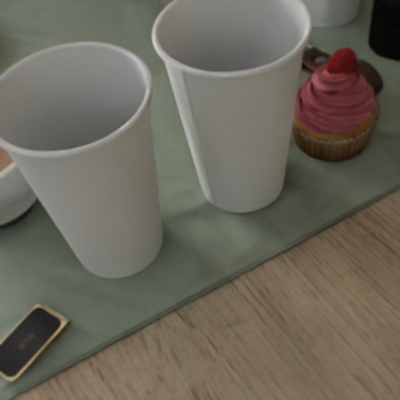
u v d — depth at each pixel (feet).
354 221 1.350
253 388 1.131
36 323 1.235
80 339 1.227
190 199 1.433
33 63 1.109
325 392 1.113
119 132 0.952
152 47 1.826
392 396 1.096
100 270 1.285
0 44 1.916
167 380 1.158
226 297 1.260
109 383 1.166
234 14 1.237
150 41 1.847
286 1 1.159
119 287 1.297
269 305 1.238
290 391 1.121
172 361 1.182
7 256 1.379
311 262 1.294
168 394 1.140
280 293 1.253
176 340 1.209
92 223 1.120
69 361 1.199
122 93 1.167
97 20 1.947
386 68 1.660
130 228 1.173
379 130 1.514
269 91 1.080
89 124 1.245
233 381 1.144
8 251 1.388
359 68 1.530
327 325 1.197
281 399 1.113
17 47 1.896
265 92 1.077
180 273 1.304
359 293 1.235
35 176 1.020
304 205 1.387
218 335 1.207
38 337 1.214
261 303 1.243
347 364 1.143
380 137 1.499
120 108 1.201
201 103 1.107
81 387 1.166
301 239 1.329
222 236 1.355
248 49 1.292
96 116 1.232
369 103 1.372
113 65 1.126
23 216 1.439
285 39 1.216
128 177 1.060
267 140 1.193
